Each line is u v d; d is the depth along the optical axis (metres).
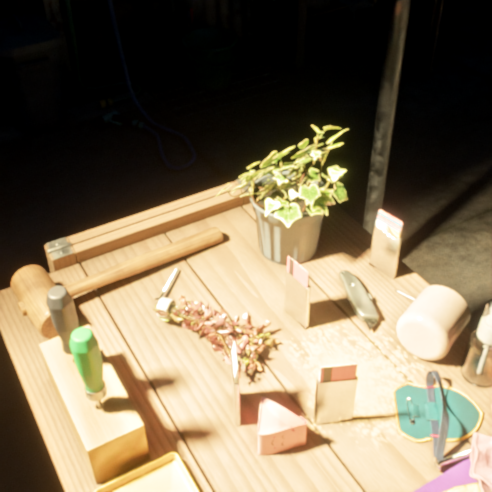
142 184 2.656
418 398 0.913
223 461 0.846
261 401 0.861
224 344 0.942
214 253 1.154
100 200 2.576
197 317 0.984
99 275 1.065
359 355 0.976
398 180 2.656
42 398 0.924
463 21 3.882
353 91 3.236
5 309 1.057
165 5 3.283
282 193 1.083
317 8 3.342
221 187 1.247
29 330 1.022
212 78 3.206
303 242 1.095
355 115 3.057
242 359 0.949
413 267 2.262
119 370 0.960
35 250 2.353
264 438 0.829
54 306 0.798
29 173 2.725
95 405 0.828
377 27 3.493
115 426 0.804
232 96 3.214
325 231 1.197
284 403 0.913
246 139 2.908
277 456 0.850
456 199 2.555
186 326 0.980
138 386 0.938
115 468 0.825
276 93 3.230
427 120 3.015
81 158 2.807
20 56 2.728
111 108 3.134
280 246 1.099
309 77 3.356
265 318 1.035
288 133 2.942
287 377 0.947
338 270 1.117
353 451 0.855
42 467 1.700
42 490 1.651
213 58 3.128
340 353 0.979
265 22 3.490
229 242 1.177
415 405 0.903
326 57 3.532
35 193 2.617
